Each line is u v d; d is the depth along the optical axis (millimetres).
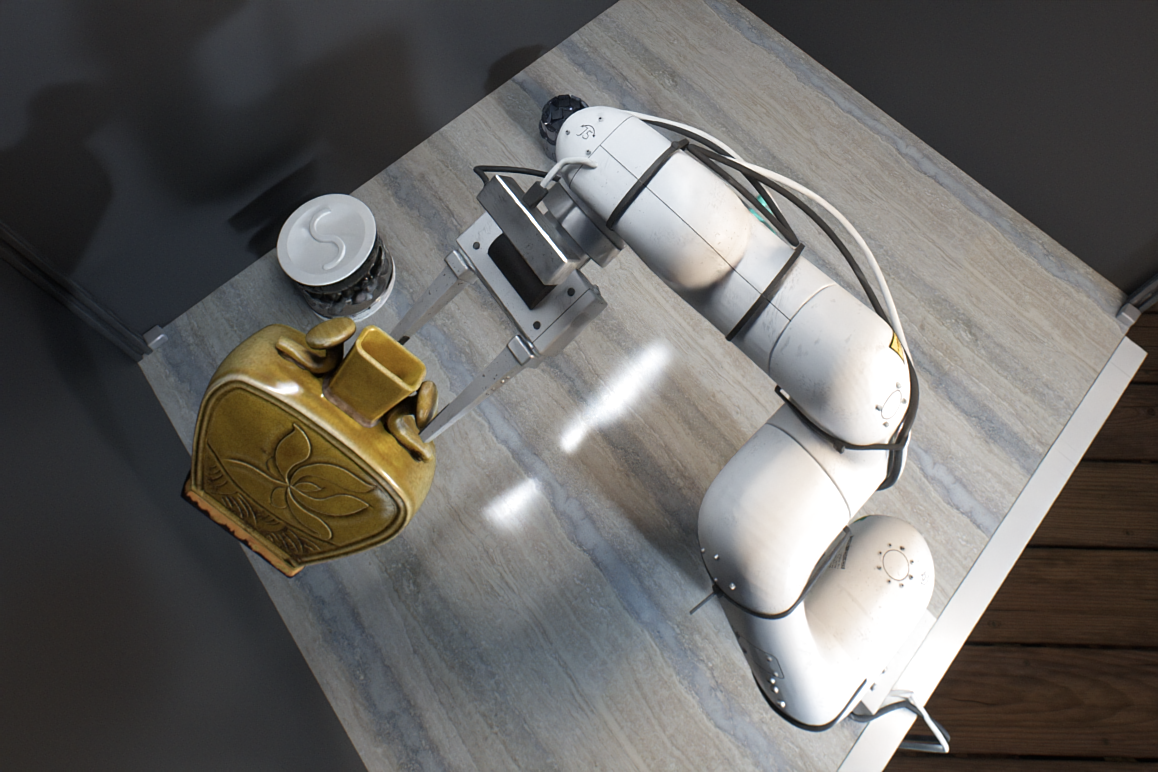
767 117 1288
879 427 549
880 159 1245
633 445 997
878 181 1222
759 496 561
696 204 589
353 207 1044
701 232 580
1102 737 1388
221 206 1020
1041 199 1145
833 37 1292
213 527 874
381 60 1074
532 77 1329
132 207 918
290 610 892
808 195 662
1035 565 1538
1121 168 1016
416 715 840
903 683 864
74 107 793
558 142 669
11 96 741
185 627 627
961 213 1192
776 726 839
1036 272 1139
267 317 1086
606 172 628
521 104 1296
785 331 561
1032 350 1073
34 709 393
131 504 694
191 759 501
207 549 805
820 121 1285
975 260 1148
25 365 679
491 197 648
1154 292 1061
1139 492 1616
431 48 1134
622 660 870
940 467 987
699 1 1432
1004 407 1030
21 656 411
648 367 1054
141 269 985
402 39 1079
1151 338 1801
